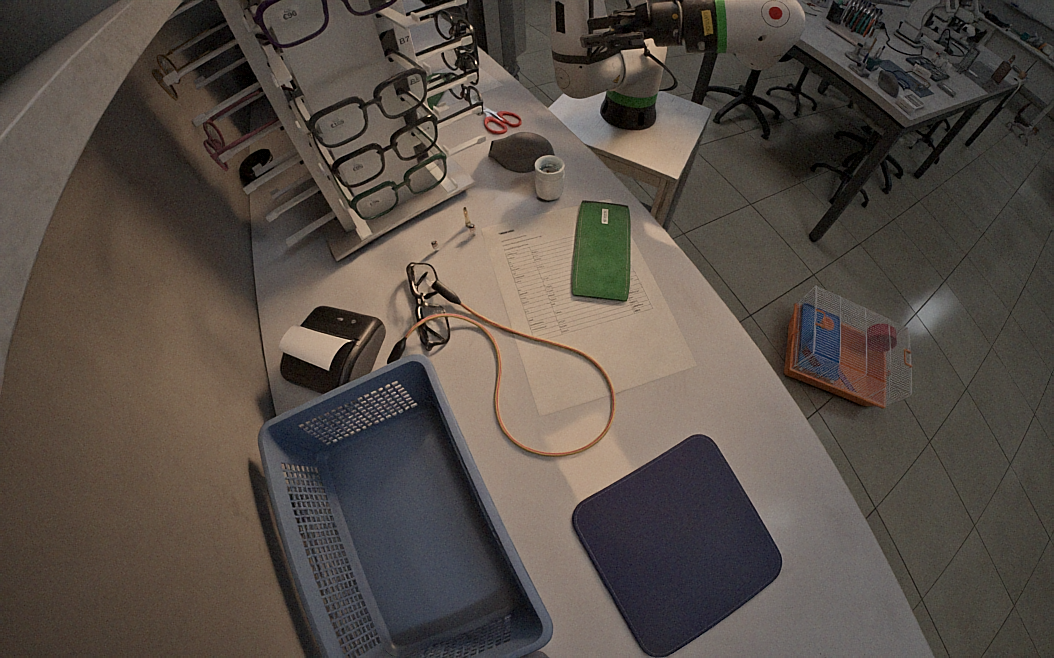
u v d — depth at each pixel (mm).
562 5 610
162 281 324
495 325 504
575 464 428
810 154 1862
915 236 1590
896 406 1209
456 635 338
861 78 985
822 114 2067
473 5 1503
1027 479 968
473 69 494
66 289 189
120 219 273
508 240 568
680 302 512
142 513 194
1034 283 1424
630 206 590
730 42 462
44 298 166
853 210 1667
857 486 1099
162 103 394
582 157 644
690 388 459
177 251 369
